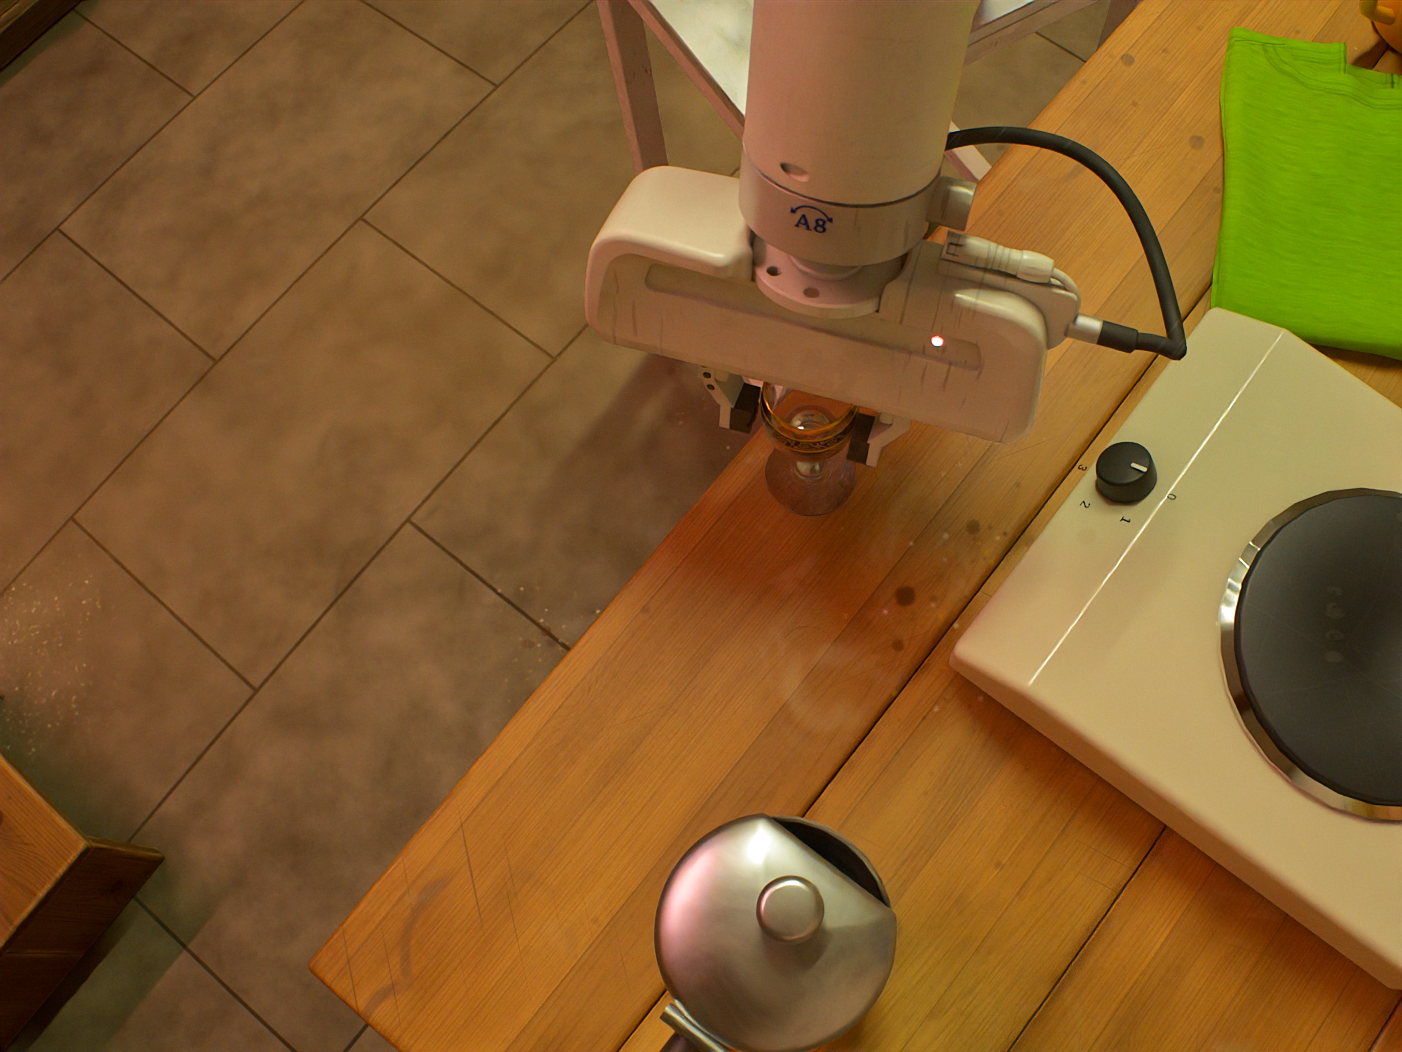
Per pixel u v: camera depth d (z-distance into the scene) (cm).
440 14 185.7
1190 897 60.1
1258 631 56.6
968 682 63.2
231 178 176.2
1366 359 69.2
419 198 175.2
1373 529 58.2
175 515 160.1
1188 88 74.6
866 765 61.8
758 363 52.6
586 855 60.3
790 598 64.3
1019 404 50.8
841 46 37.7
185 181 176.1
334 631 155.7
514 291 170.7
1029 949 59.3
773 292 48.0
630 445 163.9
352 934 58.8
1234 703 56.5
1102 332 48.5
